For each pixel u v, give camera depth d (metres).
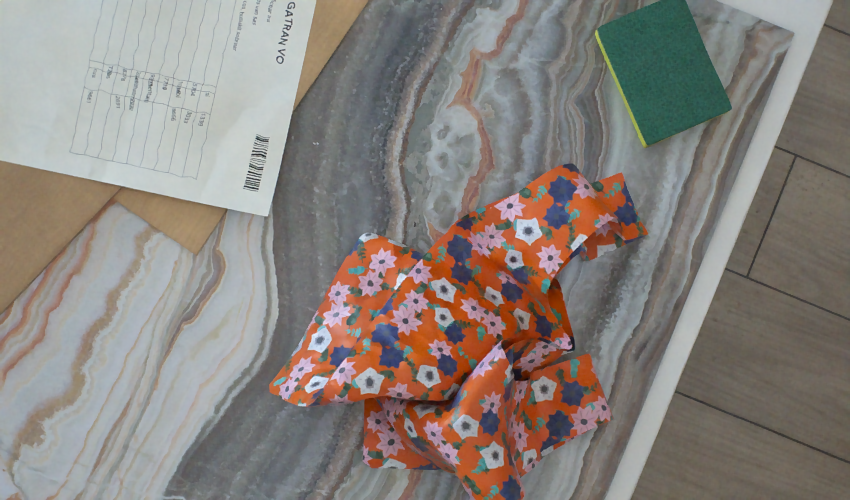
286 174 1.425
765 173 2.166
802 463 2.159
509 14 1.427
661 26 1.403
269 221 1.425
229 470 1.421
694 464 2.159
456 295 1.392
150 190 1.414
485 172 1.425
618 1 1.428
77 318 1.423
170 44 1.417
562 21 1.427
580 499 1.420
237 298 1.423
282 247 1.424
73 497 1.421
